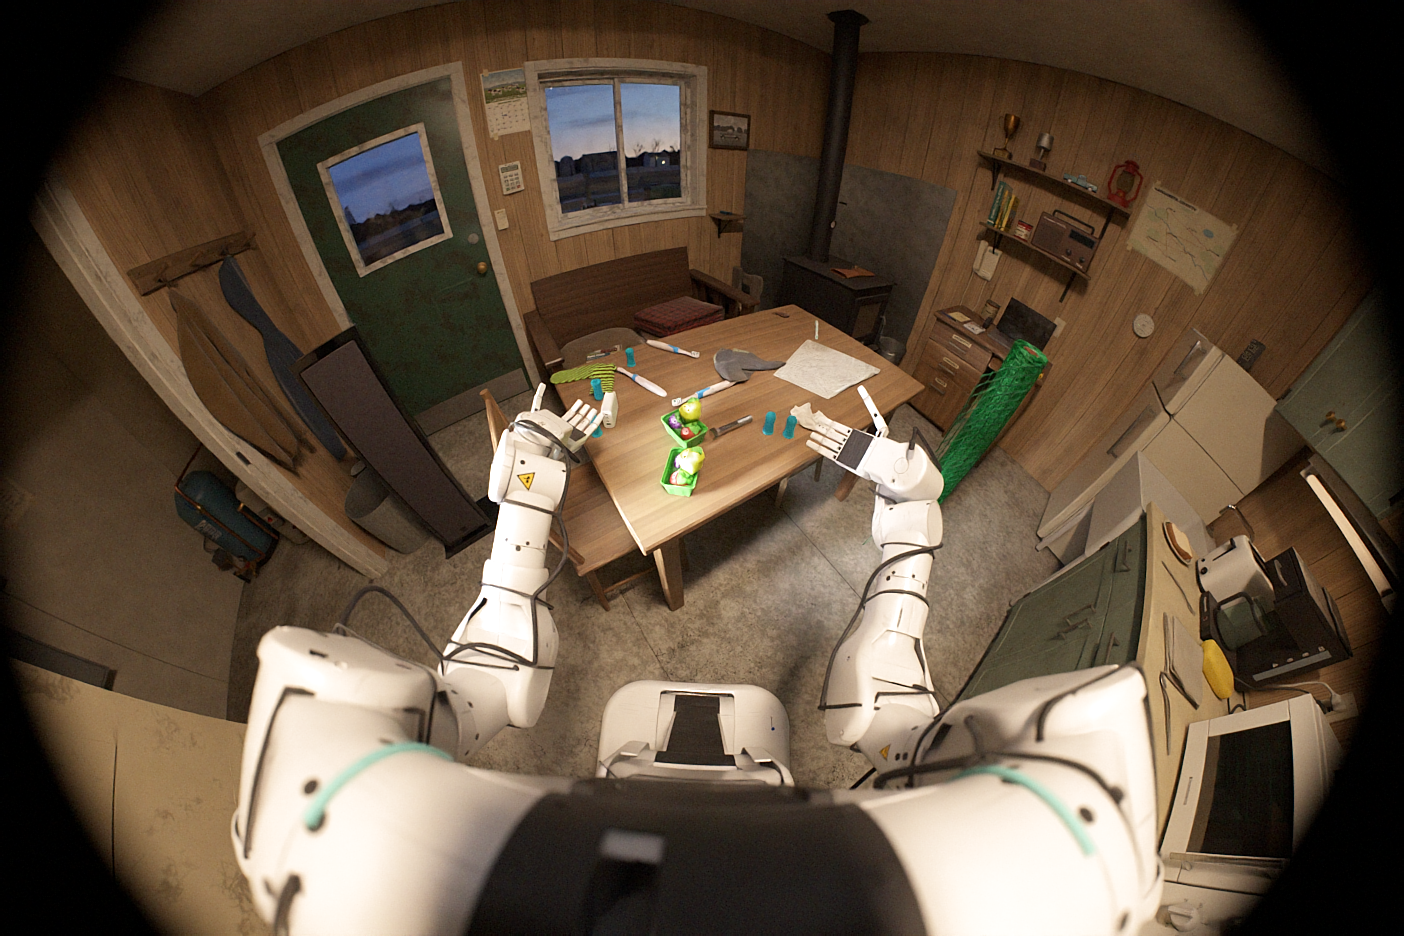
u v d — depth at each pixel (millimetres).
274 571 1145
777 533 1519
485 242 1456
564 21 733
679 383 1032
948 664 1049
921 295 1982
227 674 609
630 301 2088
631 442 865
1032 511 1523
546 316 1849
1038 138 707
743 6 835
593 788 84
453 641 311
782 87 1458
